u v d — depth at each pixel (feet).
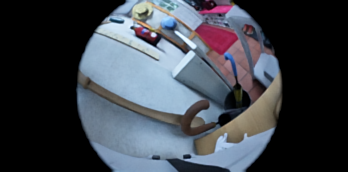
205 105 0.616
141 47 1.397
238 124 0.535
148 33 1.673
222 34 4.254
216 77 1.686
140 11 2.086
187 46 4.347
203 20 6.517
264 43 1.769
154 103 0.839
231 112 1.070
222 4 2.523
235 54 3.255
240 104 1.740
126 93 0.669
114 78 0.649
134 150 0.405
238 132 0.504
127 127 0.490
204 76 1.605
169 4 4.968
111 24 1.233
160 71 1.350
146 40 1.944
